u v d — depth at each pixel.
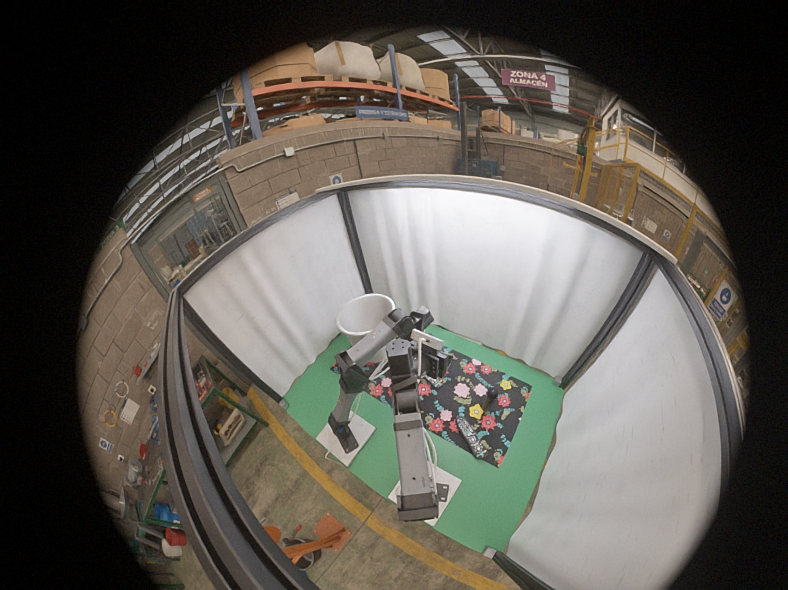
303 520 1.394
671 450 0.158
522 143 2.623
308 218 0.761
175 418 0.093
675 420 0.172
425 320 0.727
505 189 0.470
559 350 0.854
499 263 0.738
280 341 0.945
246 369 0.772
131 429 0.740
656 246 0.217
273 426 1.945
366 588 1.045
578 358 0.788
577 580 0.184
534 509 0.632
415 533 1.326
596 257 0.471
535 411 0.897
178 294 0.353
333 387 1.084
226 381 1.918
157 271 0.789
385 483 0.792
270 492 1.532
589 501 0.349
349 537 1.316
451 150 3.269
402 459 0.403
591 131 0.762
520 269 0.708
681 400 0.168
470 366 1.074
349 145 1.718
